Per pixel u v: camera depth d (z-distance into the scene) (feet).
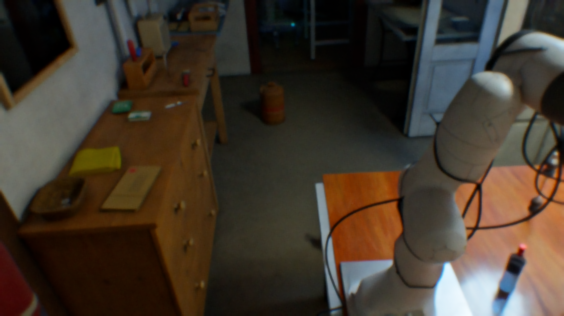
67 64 4.833
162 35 7.887
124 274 4.156
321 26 18.734
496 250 3.817
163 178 4.310
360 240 3.993
